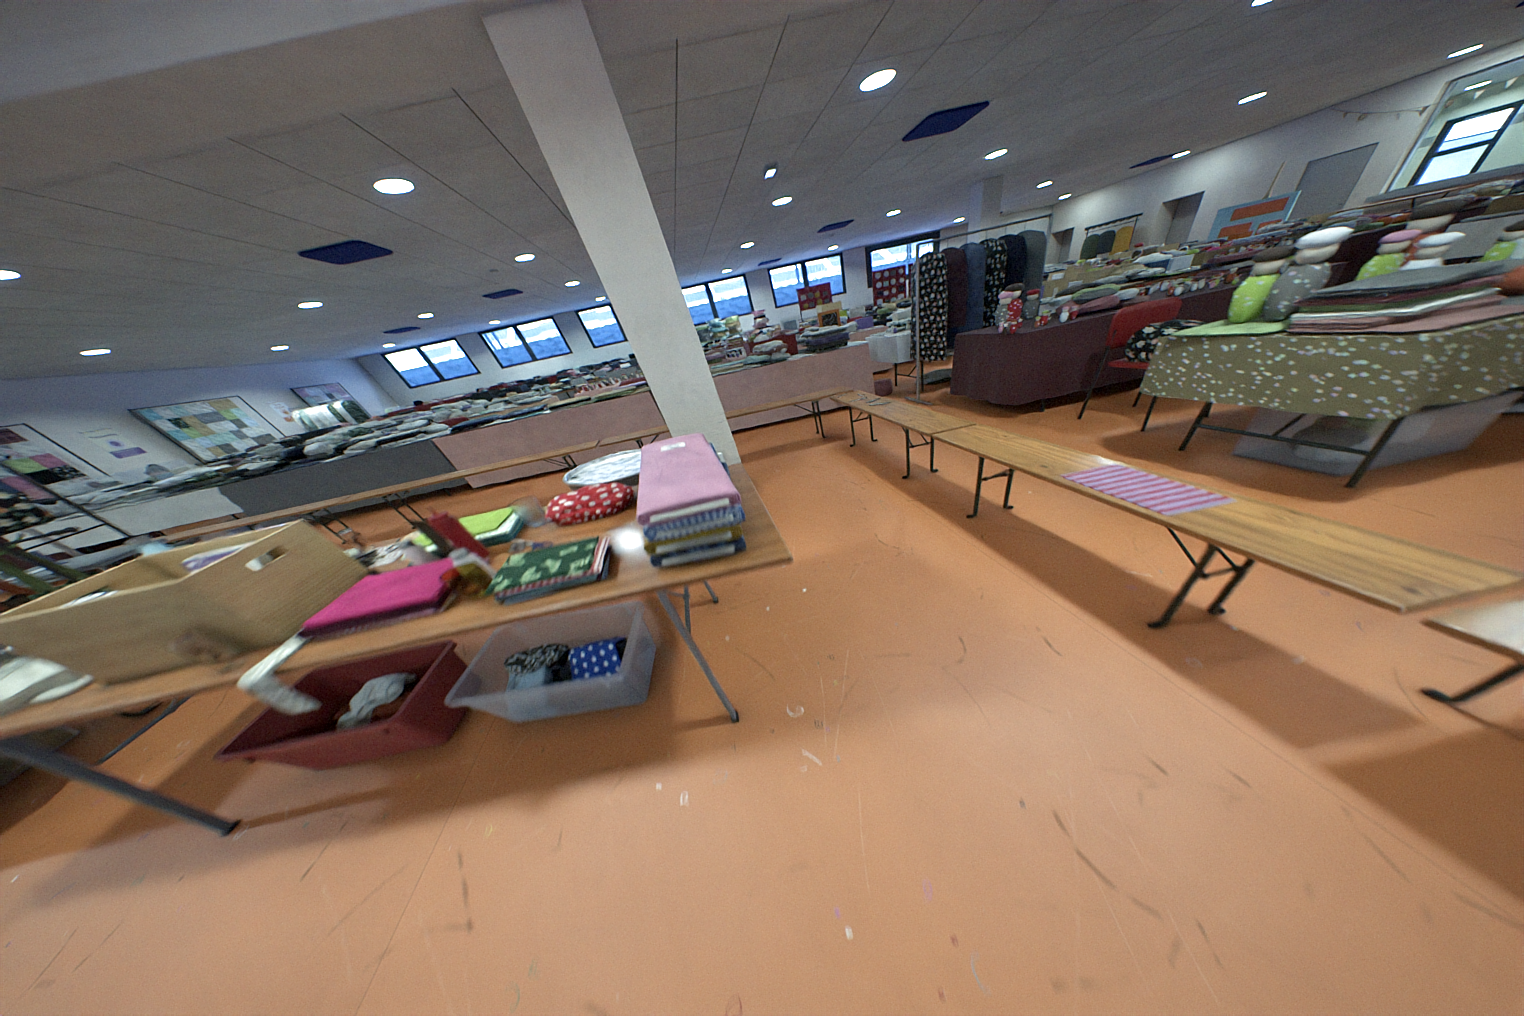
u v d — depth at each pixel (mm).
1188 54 3592
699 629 1600
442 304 7194
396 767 1290
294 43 1304
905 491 2329
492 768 1217
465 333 11961
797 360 3947
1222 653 1089
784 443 3678
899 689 1184
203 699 1845
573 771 1155
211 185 2408
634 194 1685
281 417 9276
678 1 1469
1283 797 800
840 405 4307
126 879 1129
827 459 3071
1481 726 838
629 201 1697
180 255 3199
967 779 938
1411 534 1324
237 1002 835
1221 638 1128
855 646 1364
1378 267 1561
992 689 1127
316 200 2830
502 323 11545
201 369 8097
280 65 1372
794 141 3597
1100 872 755
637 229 1759
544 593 828
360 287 5101
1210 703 982
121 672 837
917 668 1237
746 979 722
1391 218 3944
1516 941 601
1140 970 645
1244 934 657
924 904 764
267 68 1373
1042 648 1213
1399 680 945
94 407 6470
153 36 1246
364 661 1461
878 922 754
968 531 1841
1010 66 3099
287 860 1086
